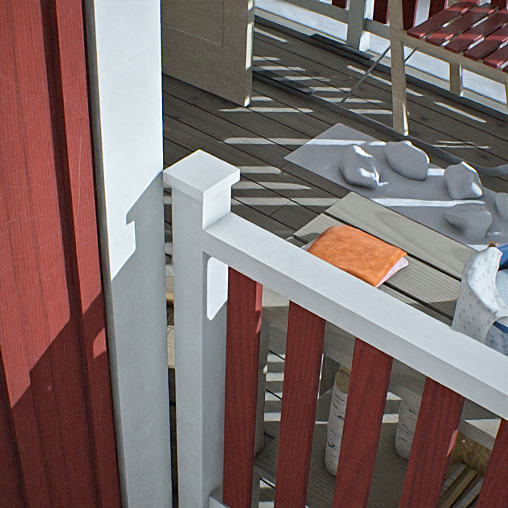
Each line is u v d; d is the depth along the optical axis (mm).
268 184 3372
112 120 1519
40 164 1464
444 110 3816
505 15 3514
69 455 1852
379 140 3618
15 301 1525
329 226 2022
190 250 1739
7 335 1543
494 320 1505
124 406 1893
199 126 3648
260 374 2011
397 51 3439
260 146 3557
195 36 3717
